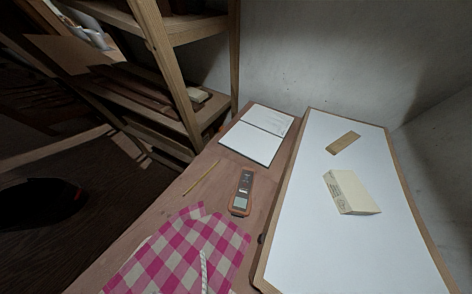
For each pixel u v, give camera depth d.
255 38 0.541
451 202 0.334
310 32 0.461
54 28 1.281
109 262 0.301
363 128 0.509
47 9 1.249
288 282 0.232
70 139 1.576
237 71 0.643
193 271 0.291
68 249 1.011
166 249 0.310
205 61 0.721
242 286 0.286
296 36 0.482
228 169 0.454
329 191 0.337
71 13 3.235
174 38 0.359
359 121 0.536
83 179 1.304
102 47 3.070
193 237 0.327
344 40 0.441
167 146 0.964
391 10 0.382
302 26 0.460
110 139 1.611
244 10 0.502
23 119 1.424
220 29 0.490
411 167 0.431
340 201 0.303
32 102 1.598
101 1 0.371
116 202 1.190
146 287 0.277
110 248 0.314
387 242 0.283
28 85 1.767
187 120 0.477
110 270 0.295
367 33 0.416
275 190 0.418
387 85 0.472
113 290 0.276
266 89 0.669
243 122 0.601
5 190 1.032
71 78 0.756
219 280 0.286
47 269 0.960
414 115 0.501
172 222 0.345
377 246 0.276
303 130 0.480
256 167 0.467
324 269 0.246
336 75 0.506
